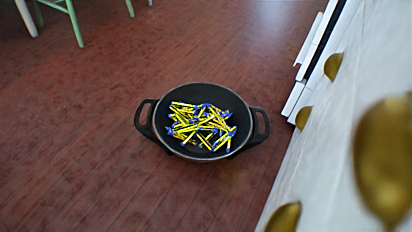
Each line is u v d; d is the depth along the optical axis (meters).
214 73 1.133
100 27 1.326
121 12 1.447
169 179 0.780
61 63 1.110
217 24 1.422
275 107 1.019
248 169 0.823
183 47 1.249
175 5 1.543
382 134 0.114
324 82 0.602
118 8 1.478
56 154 0.804
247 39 1.340
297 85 0.805
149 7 1.506
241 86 1.088
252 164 0.836
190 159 0.713
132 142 0.859
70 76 1.056
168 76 1.097
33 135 0.844
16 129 0.854
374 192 0.105
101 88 1.020
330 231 0.169
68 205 0.698
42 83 1.017
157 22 1.392
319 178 0.265
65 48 1.186
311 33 1.024
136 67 1.122
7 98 0.948
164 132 0.821
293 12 1.607
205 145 0.826
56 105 0.943
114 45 1.223
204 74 1.124
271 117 0.981
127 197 0.732
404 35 0.186
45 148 0.815
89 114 0.926
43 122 0.885
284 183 0.495
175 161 0.823
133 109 0.958
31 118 0.893
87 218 0.680
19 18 1.368
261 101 1.036
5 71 1.054
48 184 0.733
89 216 0.684
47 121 0.890
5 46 1.179
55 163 0.782
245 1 1.654
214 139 0.844
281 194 0.467
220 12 1.521
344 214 0.160
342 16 0.588
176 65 1.152
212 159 0.696
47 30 1.287
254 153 0.866
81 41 1.175
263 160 0.850
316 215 0.216
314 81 0.759
